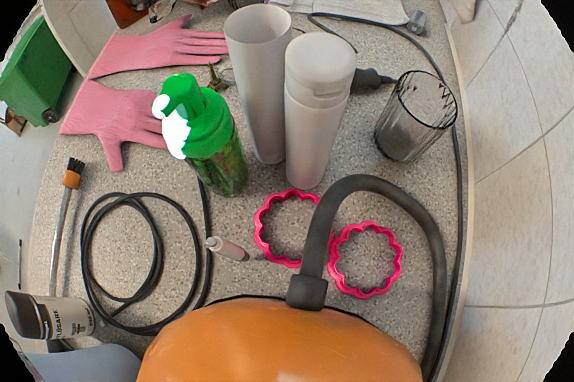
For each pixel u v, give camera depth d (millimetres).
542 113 168
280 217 307
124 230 301
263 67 165
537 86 170
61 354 139
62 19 759
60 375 103
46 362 100
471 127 332
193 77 159
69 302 235
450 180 320
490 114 279
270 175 320
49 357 114
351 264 294
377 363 123
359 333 153
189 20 395
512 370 130
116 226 303
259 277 290
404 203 293
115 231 301
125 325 270
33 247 289
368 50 373
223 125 193
